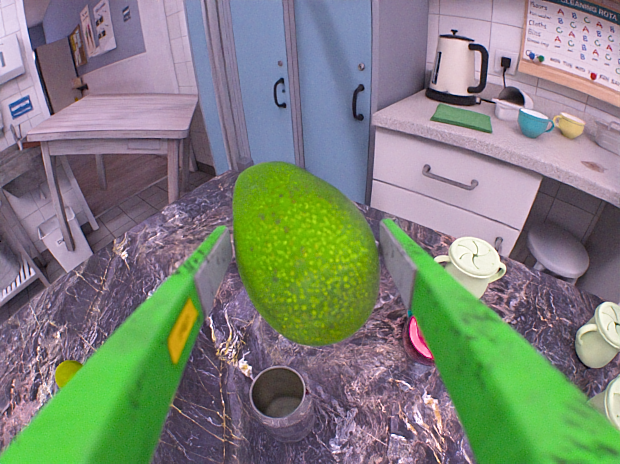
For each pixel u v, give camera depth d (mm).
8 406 277
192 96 1847
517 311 416
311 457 285
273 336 429
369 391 350
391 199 833
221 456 286
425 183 733
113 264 572
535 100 766
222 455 287
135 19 1955
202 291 78
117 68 2645
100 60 2886
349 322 96
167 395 52
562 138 608
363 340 414
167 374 54
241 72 990
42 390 323
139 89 2537
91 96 1590
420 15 790
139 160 2969
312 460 282
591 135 669
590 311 379
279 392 335
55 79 3545
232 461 281
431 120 655
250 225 102
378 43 645
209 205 733
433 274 70
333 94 818
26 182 1209
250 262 99
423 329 69
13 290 1150
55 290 508
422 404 325
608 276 592
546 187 903
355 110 760
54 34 4013
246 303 482
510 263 505
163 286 69
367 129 816
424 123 638
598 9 428
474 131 602
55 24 3692
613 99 532
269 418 238
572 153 525
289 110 958
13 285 1176
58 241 1397
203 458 282
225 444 299
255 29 839
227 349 413
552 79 658
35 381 333
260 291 97
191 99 1763
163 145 1283
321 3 660
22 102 1166
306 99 889
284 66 863
